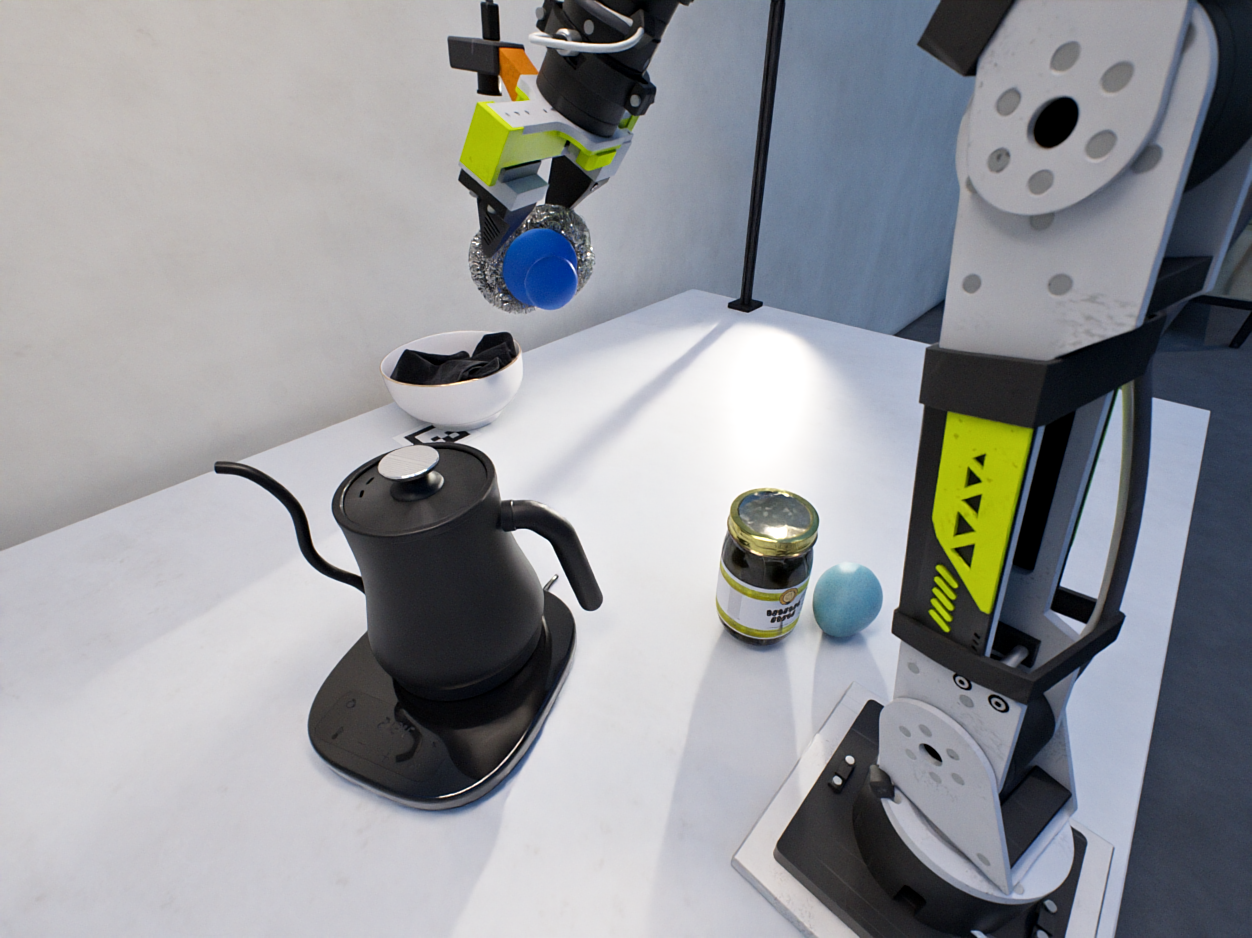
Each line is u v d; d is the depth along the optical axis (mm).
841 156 1735
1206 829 967
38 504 668
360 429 828
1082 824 362
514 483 701
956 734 241
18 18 515
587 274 429
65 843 371
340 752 394
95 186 595
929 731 255
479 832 369
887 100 1804
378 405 938
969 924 282
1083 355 166
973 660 219
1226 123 133
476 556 370
